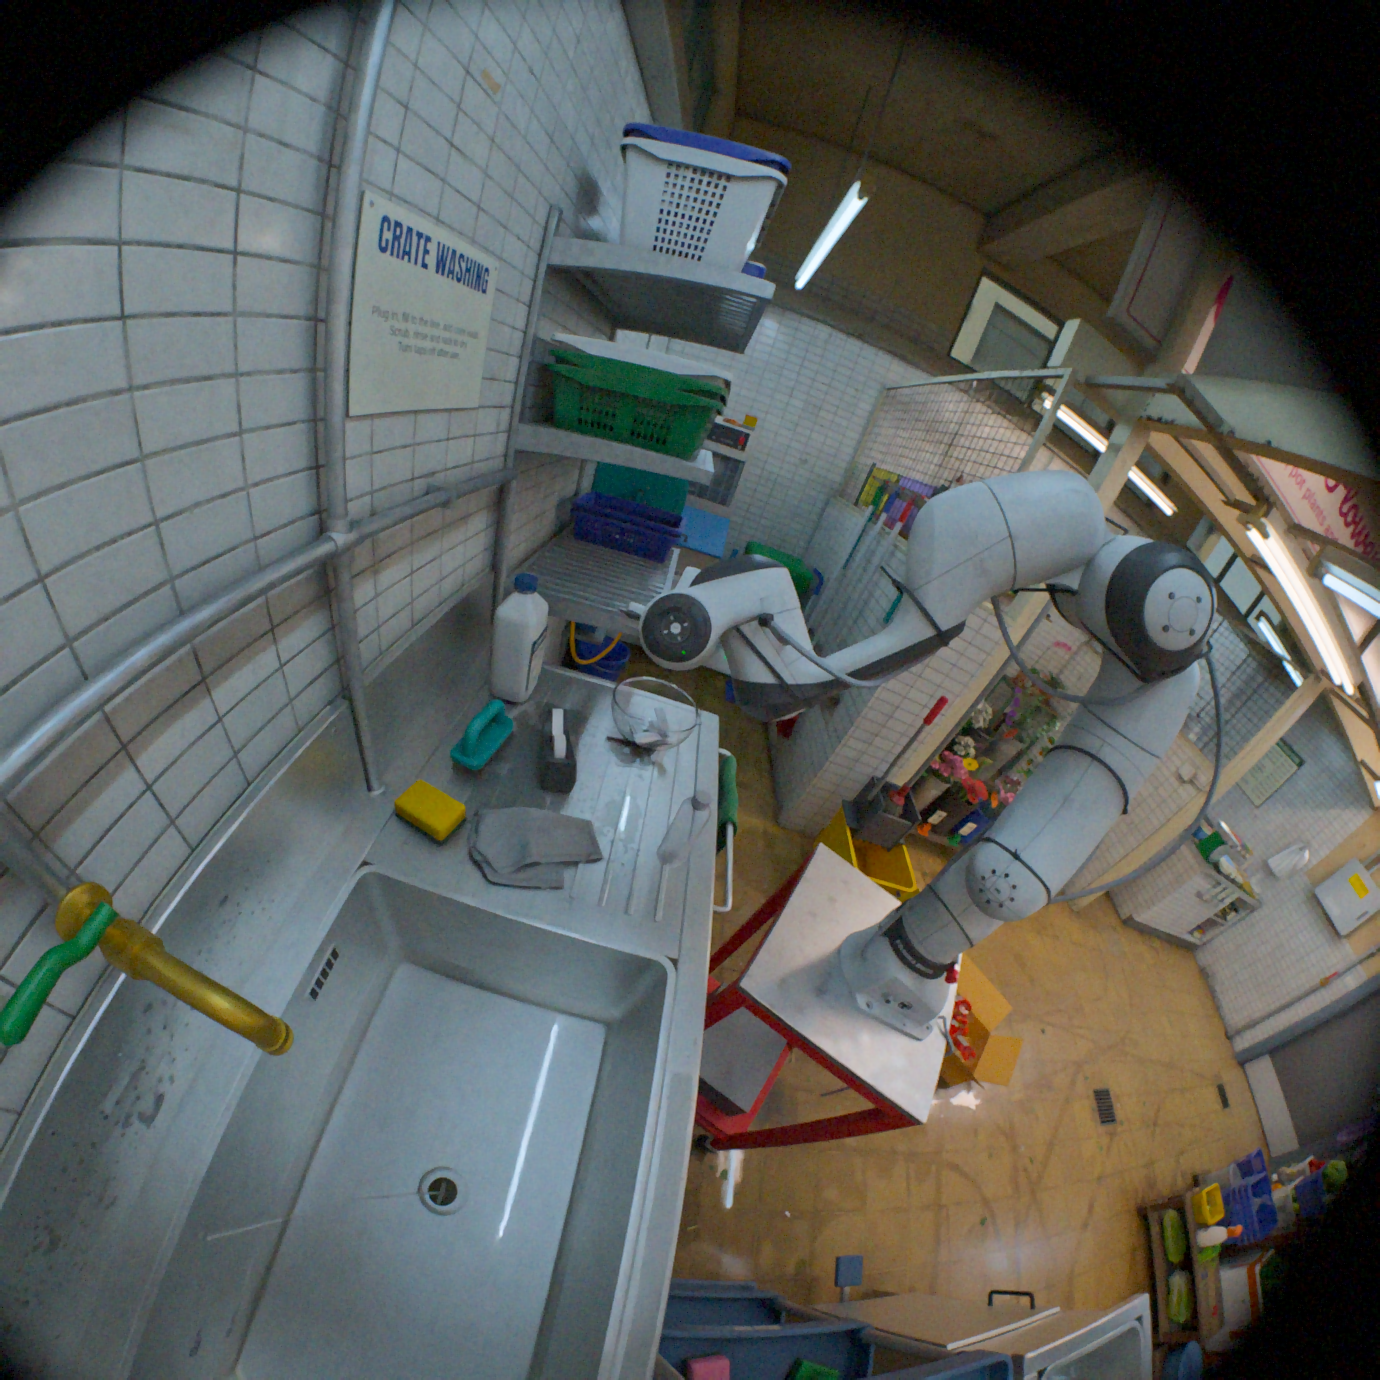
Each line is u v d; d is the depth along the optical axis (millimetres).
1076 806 344
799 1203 1027
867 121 707
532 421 841
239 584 306
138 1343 149
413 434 492
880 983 594
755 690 460
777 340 1877
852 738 1703
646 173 398
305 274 216
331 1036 599
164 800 318
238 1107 373
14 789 171
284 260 190
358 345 318
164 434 196
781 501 2565
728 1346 442
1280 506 389
